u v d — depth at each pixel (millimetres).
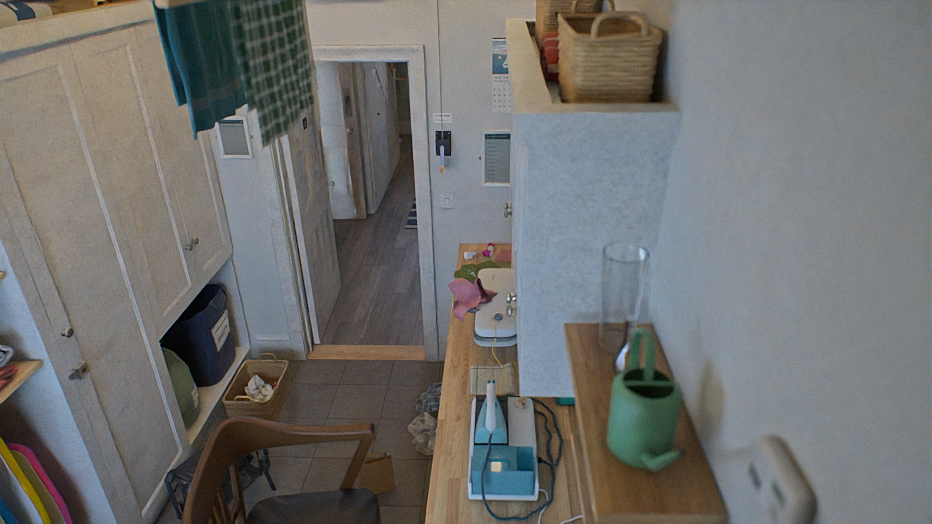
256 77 1340
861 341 661
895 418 604
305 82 1682
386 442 3663
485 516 2085
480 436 2172
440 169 3529
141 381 2985
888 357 616
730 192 1033
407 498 3296
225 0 2046
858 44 670
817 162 754
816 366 753
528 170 1415
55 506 2502
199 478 2138
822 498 738
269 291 4162
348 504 2585
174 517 3207
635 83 1401
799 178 798
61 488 2687
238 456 2494
